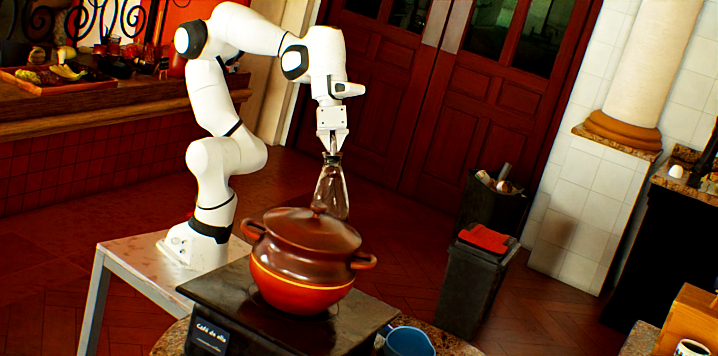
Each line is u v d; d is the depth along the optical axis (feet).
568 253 17.162
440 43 18.760
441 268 16.350
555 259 17.304
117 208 15.086
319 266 5.495
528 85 17.983
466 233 13.603
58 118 13.681
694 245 14.973
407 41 19.036
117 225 14.461
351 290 6.241
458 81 18.674
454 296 13.716
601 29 17.069
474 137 18.757
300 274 5.461
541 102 17.963
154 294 7.701
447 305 13.812
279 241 5.496
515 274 17.037
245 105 19.915
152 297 7.722
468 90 18.606
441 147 19.113
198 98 7.942
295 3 19.694
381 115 19.643
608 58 17.102
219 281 5.844
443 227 18.465
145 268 7.891
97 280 8.169
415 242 17.241
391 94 19.442
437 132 19.122
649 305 15.469
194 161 7.653
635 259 15.502
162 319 12.065
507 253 13.700
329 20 19.815
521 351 14.007
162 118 16.324
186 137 17.252
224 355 5.622
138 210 15.236
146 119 15.909
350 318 5.838
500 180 17.105
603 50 17.120
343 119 6.821
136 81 15.461
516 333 14.578
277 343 5.338
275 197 17.544
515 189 16.917
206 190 7.896
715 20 16.114
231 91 17.848
